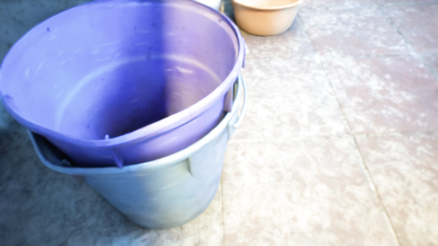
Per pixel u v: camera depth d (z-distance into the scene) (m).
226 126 0.332
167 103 0.551
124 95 0.512
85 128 0.457
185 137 0.297
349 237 0.480
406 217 0.501
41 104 0.359
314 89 0.728
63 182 0.561
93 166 0.309
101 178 0.316
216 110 0.312
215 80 0.450
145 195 0.357
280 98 0.709
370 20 0.950
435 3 1.023
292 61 0.809
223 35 0.385
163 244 0.480
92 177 0.321
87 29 0.418
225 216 0.509
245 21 0.872
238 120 0.349
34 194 0.547
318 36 0.891
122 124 0.538
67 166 0.302
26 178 0.569
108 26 0.433
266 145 0.612
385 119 0.656
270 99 0.707
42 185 0.558
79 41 0.416
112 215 0.515
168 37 0.458
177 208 0.423
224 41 0.386
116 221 0.507
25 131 0.652
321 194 0.534
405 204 0.518
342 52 0.832
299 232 0.487
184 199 0.407
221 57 0.408
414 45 0.850
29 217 0.514
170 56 0.481
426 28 0.911
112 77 0.480
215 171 0.425
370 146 0.605
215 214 0.512
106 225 0.503
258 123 0.655
